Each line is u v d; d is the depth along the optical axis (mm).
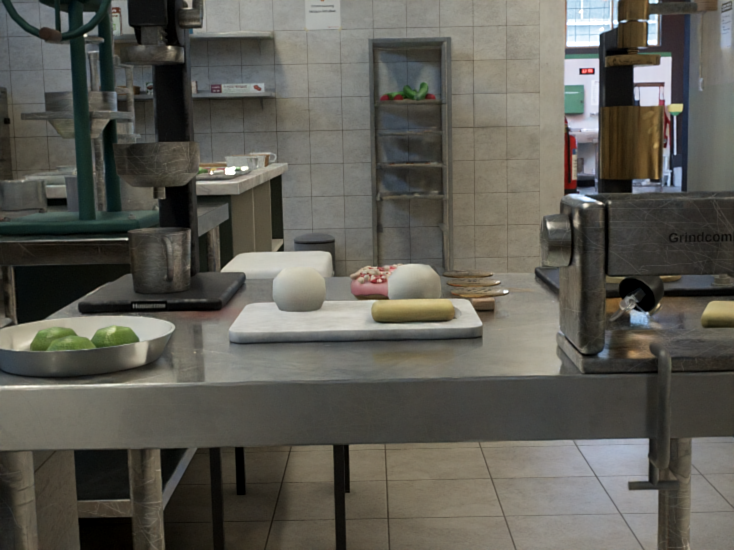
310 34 6393
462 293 1161
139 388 835
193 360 918
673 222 828
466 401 836
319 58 6413
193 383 836
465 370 857
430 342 973
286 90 6439
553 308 1141
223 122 6467
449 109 5955
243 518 2770
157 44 1205
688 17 7736
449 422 838
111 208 2604
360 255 6578
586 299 837
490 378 834
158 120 1321
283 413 838
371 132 5974
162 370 882
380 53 6408
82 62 2317
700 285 1214
